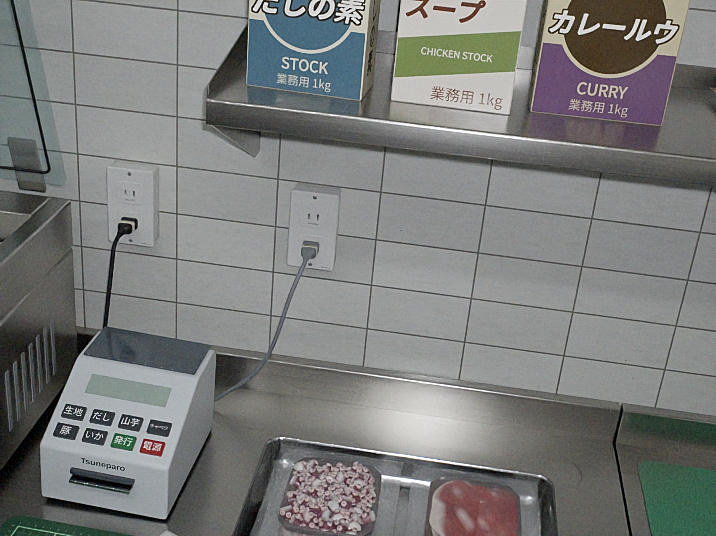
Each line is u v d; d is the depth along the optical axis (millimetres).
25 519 1249
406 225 1432
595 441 1513
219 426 1466
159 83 1389
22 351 1323
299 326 1527
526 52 1302
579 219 1394
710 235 1379
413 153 1385
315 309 1511
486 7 1065
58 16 1367
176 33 1356
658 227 1384
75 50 1385
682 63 1285
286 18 1090
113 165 1427
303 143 1399
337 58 1097
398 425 1507
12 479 1320
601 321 1457
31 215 1369
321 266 1441
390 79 1208
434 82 1108
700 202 1361
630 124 1120
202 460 1390
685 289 1418
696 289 1416
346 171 1409
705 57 1278
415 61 1101
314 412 1520
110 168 1418
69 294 1466
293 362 1532
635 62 1095
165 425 1264
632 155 1040
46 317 1390
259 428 1470
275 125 1077
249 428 1468
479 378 1525
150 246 1464
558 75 1109
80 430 1262
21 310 1303
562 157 1050
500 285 1453
